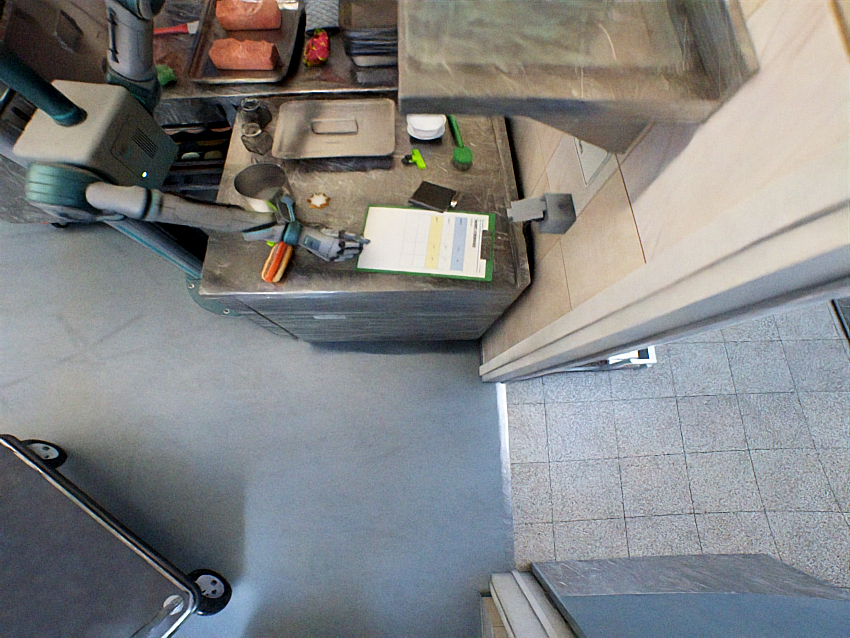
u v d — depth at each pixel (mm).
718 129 358
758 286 347
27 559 1269
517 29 373
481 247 995
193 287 1842
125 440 1663
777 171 301
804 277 321
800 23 288
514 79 350
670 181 436
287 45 1245
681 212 421
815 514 1580
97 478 1610
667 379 1762
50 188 571
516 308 1171
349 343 1810
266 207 941
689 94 347
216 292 967
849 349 1808
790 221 280
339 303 1073
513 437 1685
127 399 1720
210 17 1264
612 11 383
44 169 565
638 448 1666
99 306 1860
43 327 1824
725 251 345
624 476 1630
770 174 307
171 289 1888
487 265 988
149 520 1561
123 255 1947
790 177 278
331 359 1787
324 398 1733
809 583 1313
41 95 733
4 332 1815
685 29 375
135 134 895
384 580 1500
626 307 543
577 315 700
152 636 1203
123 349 1793
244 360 1782
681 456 1654
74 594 1238
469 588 1492
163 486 1605
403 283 976
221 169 1789
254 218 802
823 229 264
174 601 1222
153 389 1736
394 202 1047
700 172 386
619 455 1658
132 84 901
